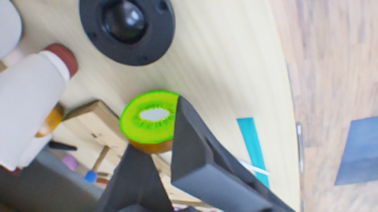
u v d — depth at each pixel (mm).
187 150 81
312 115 1135
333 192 1901
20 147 102
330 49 802
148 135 130
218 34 116
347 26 697
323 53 829
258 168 225
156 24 99
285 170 217
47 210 409
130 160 140
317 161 1493
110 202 108
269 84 134
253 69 128
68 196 477
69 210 467
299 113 1152
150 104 151
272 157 201
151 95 159
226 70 134
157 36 105
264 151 196
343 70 856
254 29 107
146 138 128
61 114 218
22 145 104
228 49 122
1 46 121
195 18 111
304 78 962
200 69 139
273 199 108
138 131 133
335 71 875
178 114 116
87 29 110
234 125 176
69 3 118
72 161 390
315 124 1185
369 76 825
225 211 87
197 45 125
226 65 131
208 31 116
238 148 202
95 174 204
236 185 73
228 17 106
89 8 99
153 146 128
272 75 127
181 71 144
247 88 141
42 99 119
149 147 129
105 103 199
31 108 109
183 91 159
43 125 194
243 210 87
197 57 132
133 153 147
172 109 146
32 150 283
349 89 922
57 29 138
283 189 260
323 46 804
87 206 523
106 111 196
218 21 109
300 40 820
